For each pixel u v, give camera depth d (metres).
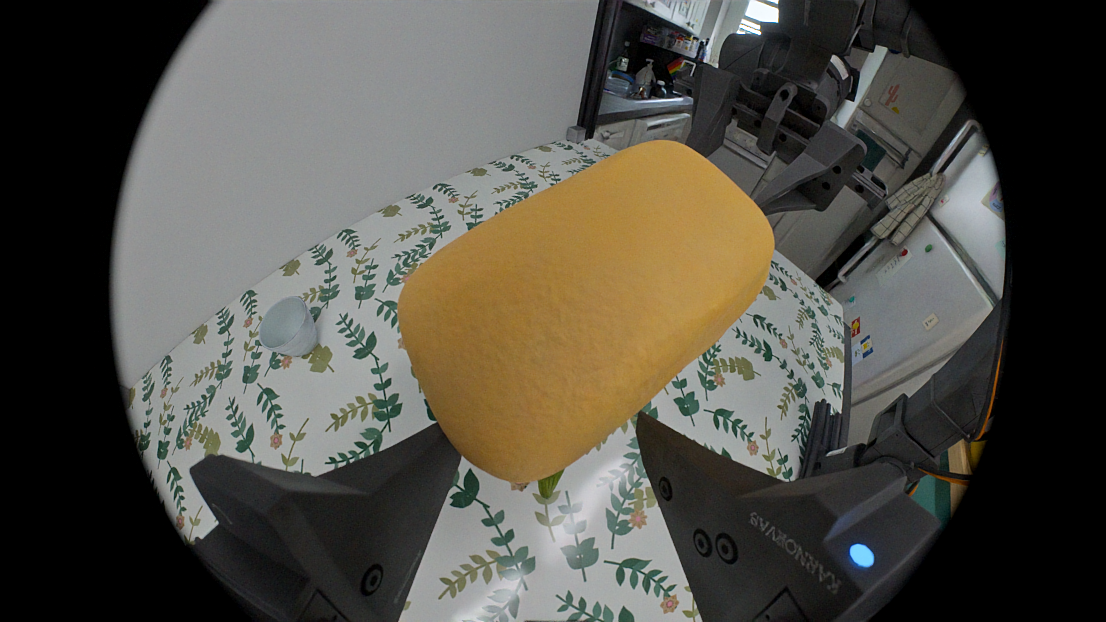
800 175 0.109
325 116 0.259
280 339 0.230
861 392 0.517
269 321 0.220
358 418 0.228
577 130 0.657
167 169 0.118
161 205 0.126
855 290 0.783
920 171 0.798
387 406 0.243
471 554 0.174
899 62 0.491
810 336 0.382
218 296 0.240
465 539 0.182
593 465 0.240
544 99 0.546
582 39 0.488
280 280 0.305
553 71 0.505
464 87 0.395
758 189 1.414
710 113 0.139
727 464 0.057
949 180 0.375
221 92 0.134
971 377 0.069
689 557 0.053
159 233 0.134
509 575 0.167
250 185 0.223
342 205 0.361
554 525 0.201
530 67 0.459
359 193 0.374
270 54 0.155
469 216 0.439
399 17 0.240
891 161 0.754
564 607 0.153
